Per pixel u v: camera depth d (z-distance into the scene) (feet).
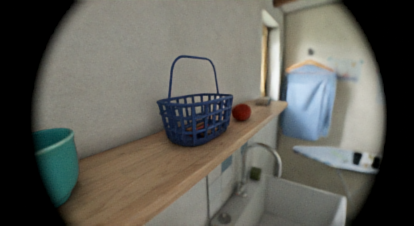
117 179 0.743
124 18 1.047
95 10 0.878
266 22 4.115
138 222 0.541
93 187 0.674
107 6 0.934
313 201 3.003
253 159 3.851
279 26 4.460
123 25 1.052
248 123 1.592
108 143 1.088
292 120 5.165
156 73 1.345
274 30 4.553
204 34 1.784
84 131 0.949
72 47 0.820
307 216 3.113
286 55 5.089
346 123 4.440
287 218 3.404
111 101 1.072
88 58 0.909
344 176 4.730
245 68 2.800
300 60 4.867
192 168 0.834
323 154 4.303
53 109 0.788
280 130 5.802
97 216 0.513
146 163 0.895
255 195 3.042
